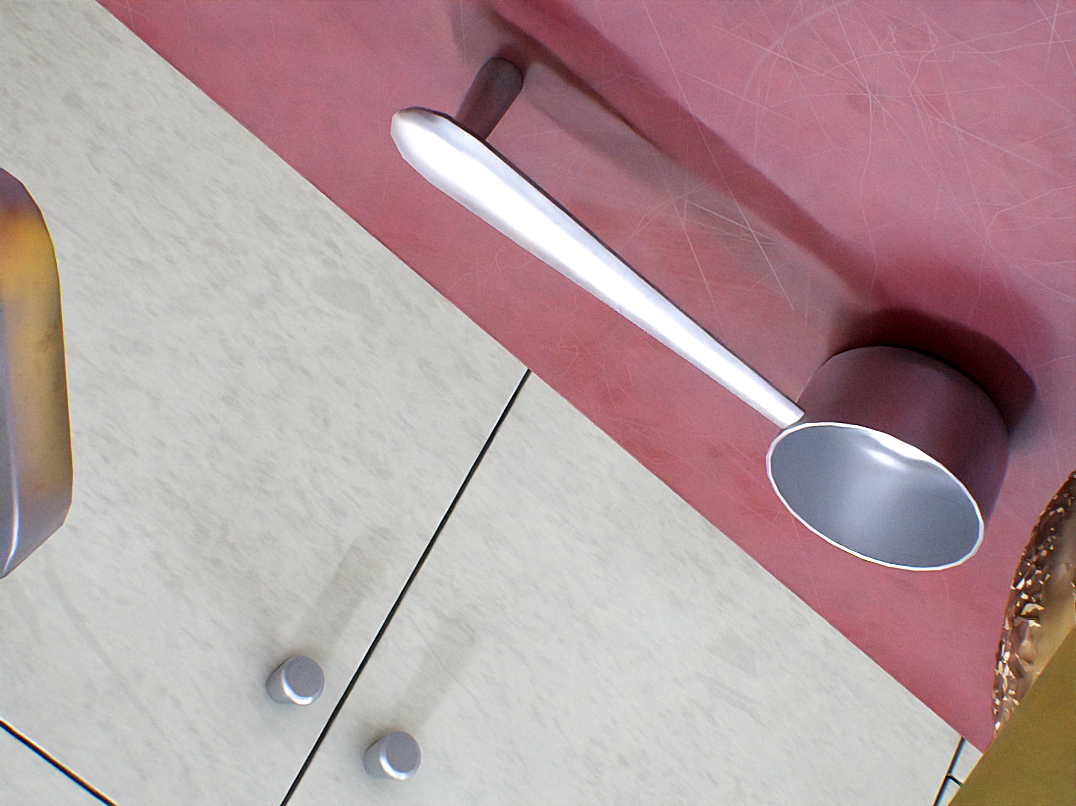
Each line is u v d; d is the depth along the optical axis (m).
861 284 0.613
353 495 1.844
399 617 1.840
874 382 0.610
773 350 0.647
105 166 1.802
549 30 0.591
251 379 1.823
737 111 0.585
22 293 0.096
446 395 1.906
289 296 1.855
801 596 0.727
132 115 1.823
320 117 0.652
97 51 1.821
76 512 1.728
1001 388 0.621
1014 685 0.529
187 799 1.721
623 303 0.605
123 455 1.756
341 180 0.669
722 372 0.611
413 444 1.881
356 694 1.807
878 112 0.566
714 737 1.959
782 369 0.651
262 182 1.866
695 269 0.635
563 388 0.698
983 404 0.614
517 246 0.659
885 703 2.055
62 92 1.798
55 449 0.100
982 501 0.609
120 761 1.702
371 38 0.620
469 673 1.859
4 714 1.668
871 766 2.032
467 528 1.888
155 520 1.757
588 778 1.891
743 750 1.971
